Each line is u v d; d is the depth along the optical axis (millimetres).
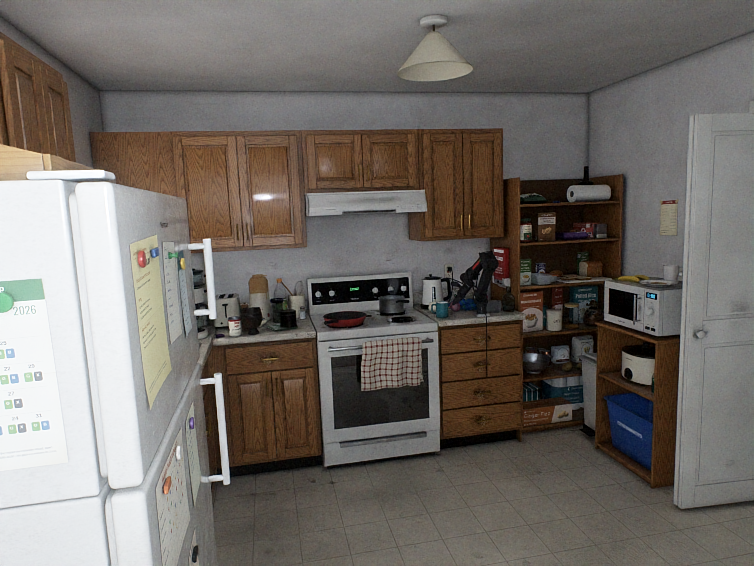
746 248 2582
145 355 883
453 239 3605
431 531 2649
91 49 2521
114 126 3369
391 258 3847
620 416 3260
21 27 2204
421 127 3770
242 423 3174
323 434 3231
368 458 3321
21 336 754
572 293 3910
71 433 785
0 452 767
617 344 3389
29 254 743
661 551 2430
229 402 3155
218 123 3493
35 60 1636
